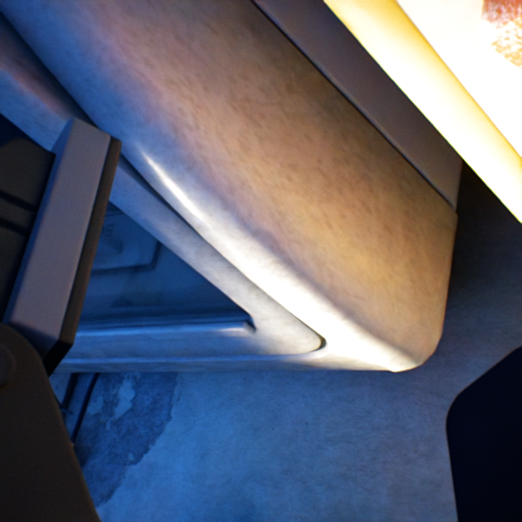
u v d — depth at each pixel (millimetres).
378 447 891
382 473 876
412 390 895
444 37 437
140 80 458
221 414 1026
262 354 676
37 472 81
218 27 503
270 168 529
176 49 475
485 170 539
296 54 558
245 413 1006
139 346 730
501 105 478
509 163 526
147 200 517
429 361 897
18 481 79
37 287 95
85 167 111
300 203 550
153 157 485
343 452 912
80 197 107
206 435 1026
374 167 620
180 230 537
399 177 645
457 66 455
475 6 413
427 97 482
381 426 898
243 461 980
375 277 610
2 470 79
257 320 623
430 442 860
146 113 466
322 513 897
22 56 453
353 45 614
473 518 139
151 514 1025
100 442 1121
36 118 468
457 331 893
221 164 499
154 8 464
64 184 107
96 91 458
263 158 525
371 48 454
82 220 105
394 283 629
